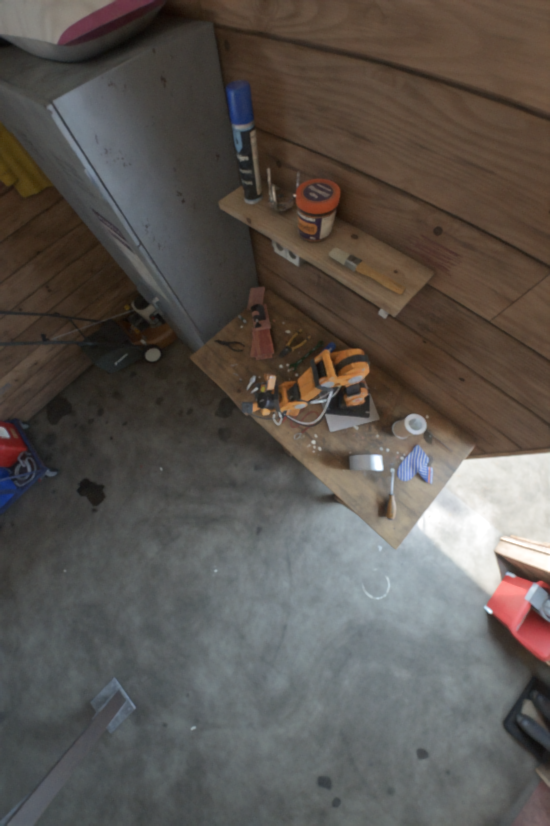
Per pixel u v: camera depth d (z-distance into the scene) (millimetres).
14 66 413
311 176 515
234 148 597
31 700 1300
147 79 388
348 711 1223
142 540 1562
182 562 1508
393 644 1308
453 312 521
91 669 1346
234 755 1186
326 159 466
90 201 581
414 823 1042
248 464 1672
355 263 476
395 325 676
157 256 640
